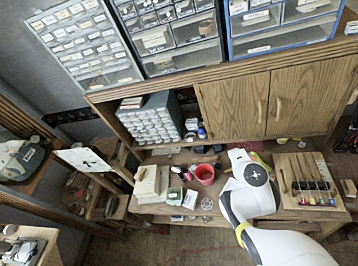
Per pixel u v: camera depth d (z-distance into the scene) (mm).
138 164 1967
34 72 1146
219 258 1356
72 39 657
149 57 761
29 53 1042
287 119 798
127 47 654
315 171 885
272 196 549
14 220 1208
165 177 1137
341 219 758
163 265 1441
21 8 854
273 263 367
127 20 584
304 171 900
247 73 649
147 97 959
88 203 1312
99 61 711
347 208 790
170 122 976
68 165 1430
